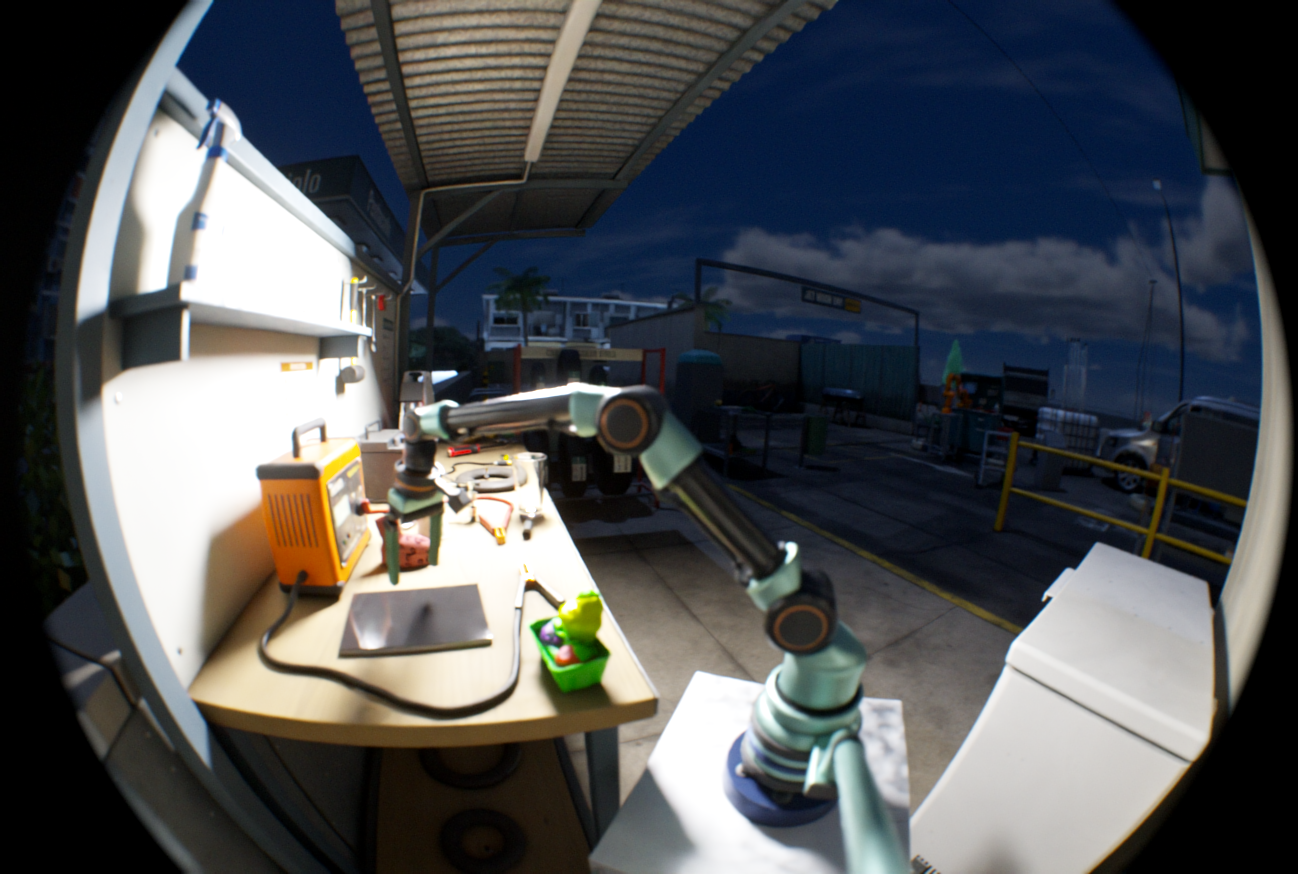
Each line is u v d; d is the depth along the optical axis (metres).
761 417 11.326
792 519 3.649
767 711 0.412
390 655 0.459
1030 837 0.319
